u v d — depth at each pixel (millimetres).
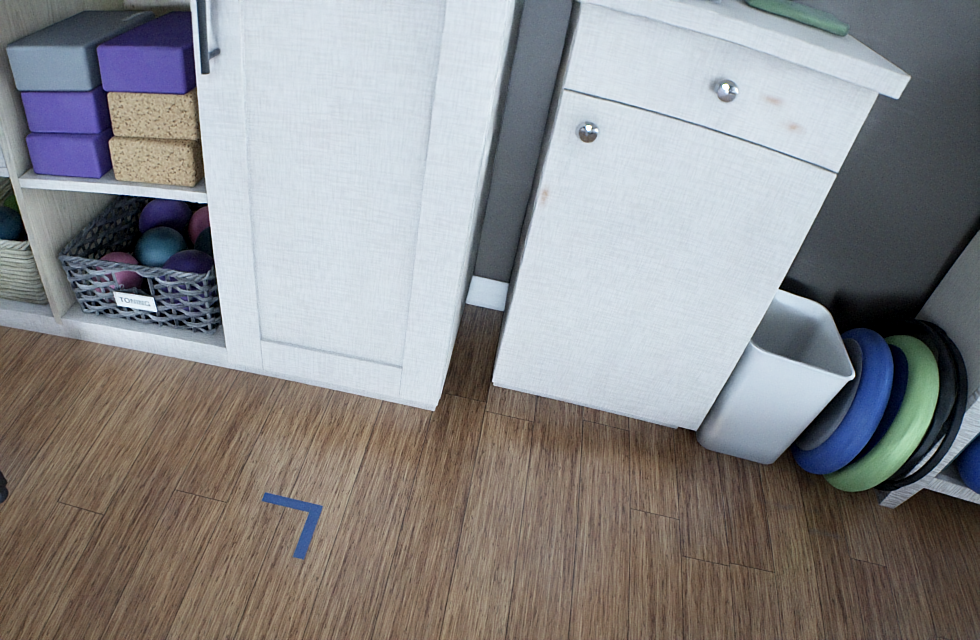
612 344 1092
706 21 634
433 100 733
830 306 1266
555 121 826
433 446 1201
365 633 958
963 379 995
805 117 711
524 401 1301
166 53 752
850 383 1088
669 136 789
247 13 673
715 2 686
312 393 1254
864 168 1013
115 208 1219
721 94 698
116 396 1201
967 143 919
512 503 1138
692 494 1195
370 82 728
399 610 988
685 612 1032
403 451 1186
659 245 926
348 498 1108
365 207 874
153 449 1130
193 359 1275
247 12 672
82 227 1164
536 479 1177
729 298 964
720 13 628
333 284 992
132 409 1184
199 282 1131
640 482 1199
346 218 894
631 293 1004
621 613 1021
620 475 1205
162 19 849
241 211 905
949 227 1041
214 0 656
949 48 825
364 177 837
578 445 1241
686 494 1193
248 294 1028
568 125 814
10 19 783
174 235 1207
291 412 1218
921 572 1132
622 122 791
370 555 1043
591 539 1106
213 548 1019
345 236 919
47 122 860
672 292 984
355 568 1026
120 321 1187
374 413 1237
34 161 910
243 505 1077
